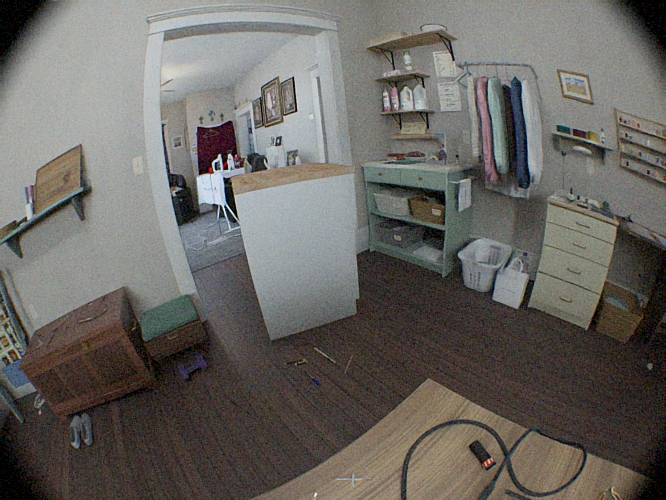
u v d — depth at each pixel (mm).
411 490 191
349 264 1610
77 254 1063
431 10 1447
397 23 1791
